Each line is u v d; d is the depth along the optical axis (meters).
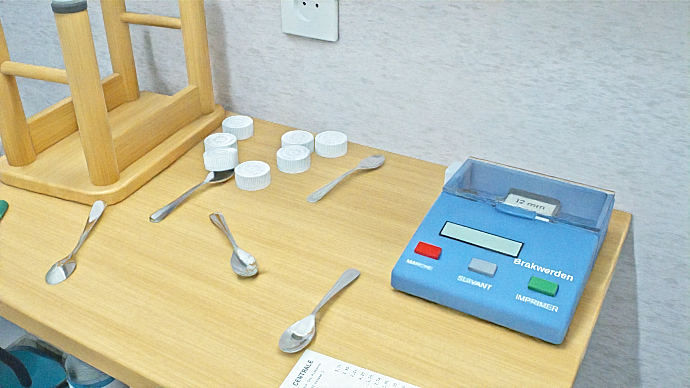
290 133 0.882
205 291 0.627
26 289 0.629
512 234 0.626
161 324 0.587
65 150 0.839
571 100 0.723
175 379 0.531
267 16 0.880
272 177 0.817
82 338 0.571
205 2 0.923
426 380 0.530
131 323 0.588
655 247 0.750
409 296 0.620
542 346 0.562
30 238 0.703
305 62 0.883
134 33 1.023
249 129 0.909
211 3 0.918
